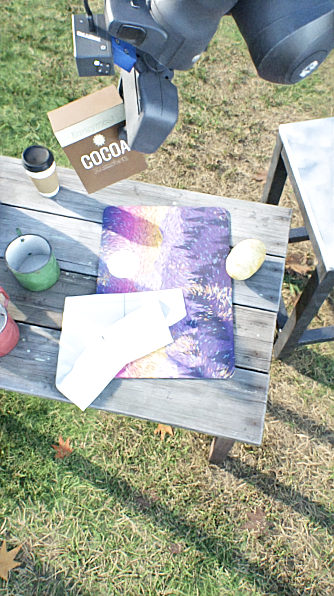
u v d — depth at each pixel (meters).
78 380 0.866
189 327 0.931
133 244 1.016
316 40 0.545
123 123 0.710
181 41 0.568
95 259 1.002
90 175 0.763
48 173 1.000
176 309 0.933
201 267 0.991
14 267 0.961
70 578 1.233
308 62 0.563
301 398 1.439
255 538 1.269
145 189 1.085
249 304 0.957
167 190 1.084
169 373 0.889
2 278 0.981
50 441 1.379
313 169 1.067
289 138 1.107
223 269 0.989
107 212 1.052
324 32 0.542
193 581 1.232
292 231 1.535
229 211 1.059
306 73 0.583
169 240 1.021
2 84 2.009
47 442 1.377
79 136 0.702
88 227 1.038
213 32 0.578
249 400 0.871
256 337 0.926
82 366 0.869
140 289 0.967
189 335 0.923
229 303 0.954
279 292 0.970
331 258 0.965
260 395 0.875
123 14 0.553
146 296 0.958
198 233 1.029
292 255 1.654
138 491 1.319
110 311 0.943
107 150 0.737
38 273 0.909
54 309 0.950
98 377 0.879
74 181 1.093
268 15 0.548
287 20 0.537
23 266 0.986
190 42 0.570
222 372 0.891
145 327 0.912
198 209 1.057
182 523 1.287
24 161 0.977
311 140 1.104
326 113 1.958
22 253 0.972
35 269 0.984
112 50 0.601
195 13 0.542
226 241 1.020
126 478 1.330
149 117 0.608
